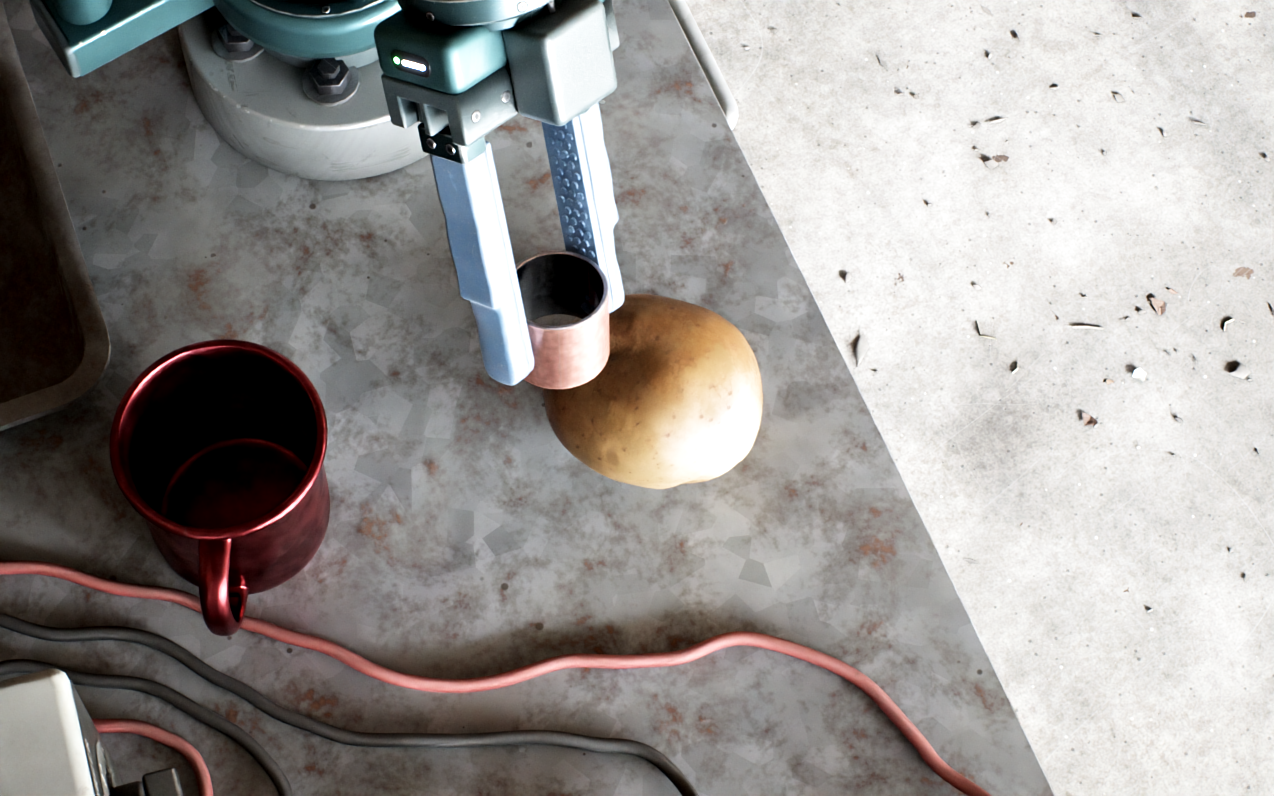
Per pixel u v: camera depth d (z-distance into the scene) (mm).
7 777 1000
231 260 1250
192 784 1140
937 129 2333
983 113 2340
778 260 1249
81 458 1207
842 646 1166
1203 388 2223
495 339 1014
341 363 1227
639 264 1248
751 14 2386
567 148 1013
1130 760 2082
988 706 1154
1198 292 2263
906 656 1164
